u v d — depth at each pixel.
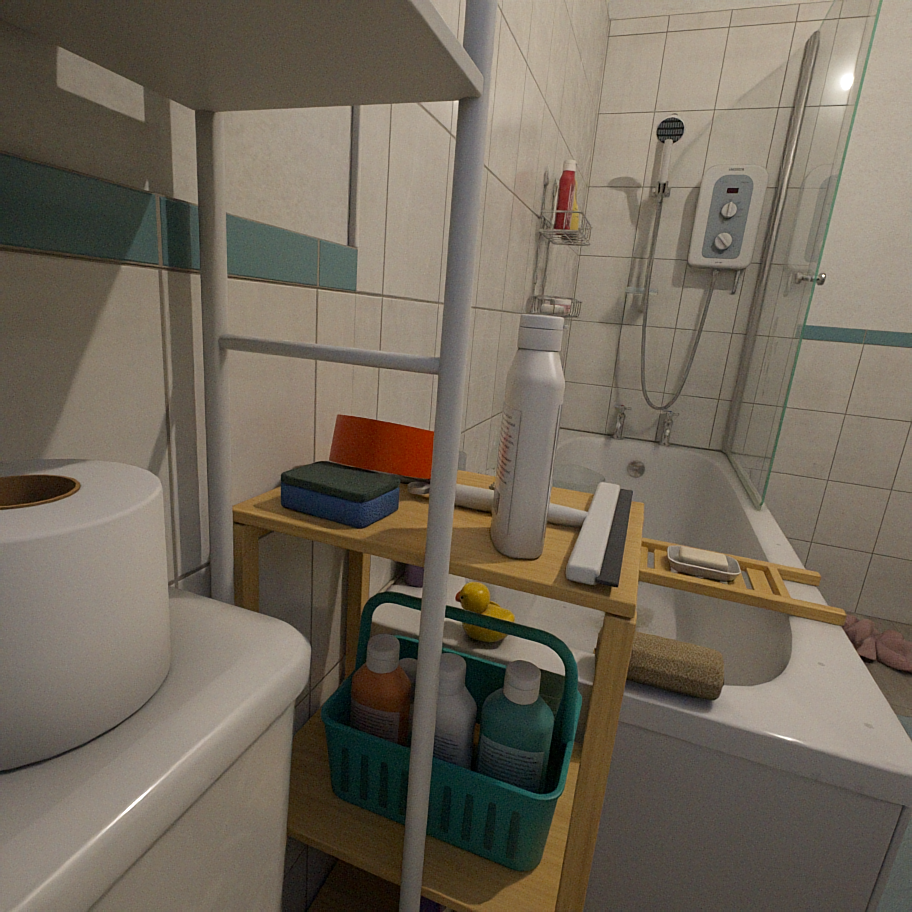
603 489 0.585
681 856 0.701
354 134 0.606
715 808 0.672
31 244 0.314
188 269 0.419
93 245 0.348
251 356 0.502
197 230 0.421
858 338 1.918
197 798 0.247
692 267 2.012
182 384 0.433
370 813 0.577
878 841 0.614
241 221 0.463
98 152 0.350
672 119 1.767
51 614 0.207
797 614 0.901
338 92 0.330
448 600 0.861
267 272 0.503
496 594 1.323
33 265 0.318
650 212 2.057
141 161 0.379
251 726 0.266
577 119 1.727
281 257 0.517
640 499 2.179
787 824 0.645
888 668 1.759
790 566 1.102
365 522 0.471
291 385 0.565
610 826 0.728
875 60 1.755
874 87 1.770
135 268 0.379
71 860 0.186
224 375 0.433
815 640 0.834
